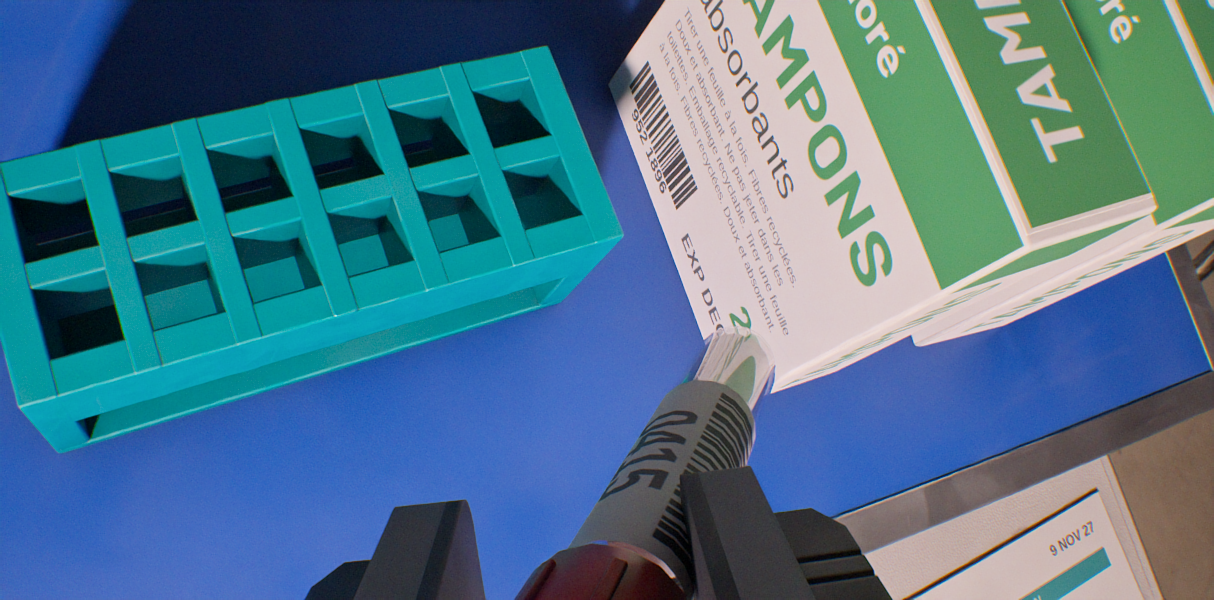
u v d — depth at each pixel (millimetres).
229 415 296
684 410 126
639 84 352
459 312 325
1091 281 345
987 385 389
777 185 294
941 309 277
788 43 274
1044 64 235
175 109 318
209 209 252
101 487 278
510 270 276
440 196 283
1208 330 439
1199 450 1700
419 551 87
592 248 288
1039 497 646
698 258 344
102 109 310
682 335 353
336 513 298
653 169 357
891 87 243
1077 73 238
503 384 327
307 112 268
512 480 318
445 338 325
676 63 327
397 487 306
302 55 337
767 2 278
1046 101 231
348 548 296
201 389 292
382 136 273
